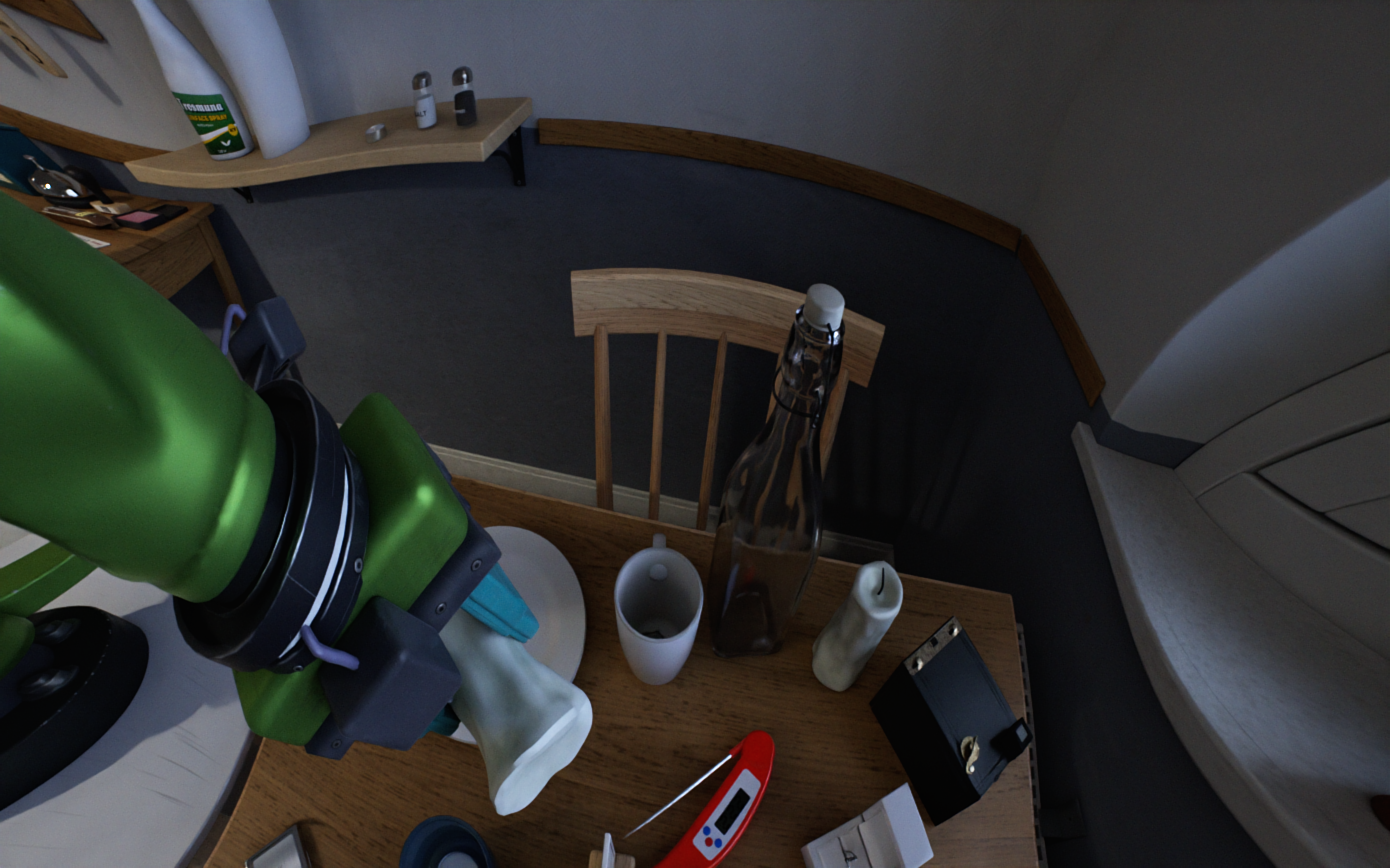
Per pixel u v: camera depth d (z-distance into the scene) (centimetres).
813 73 69.5
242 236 108.7
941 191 75.5
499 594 20.8
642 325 67.1
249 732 41.2
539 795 40.5
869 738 43.7
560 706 21.9
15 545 51.5
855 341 61.1
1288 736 33.0
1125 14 51.9
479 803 39.6
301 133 77.9
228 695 42.8
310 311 123.3
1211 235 39.3
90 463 6.4
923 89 65.5
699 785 41.5
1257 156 38.0
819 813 40.1
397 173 93.8
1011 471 77.4
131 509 7.1
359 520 13.0
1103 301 51.8
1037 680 60.0
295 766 38.8
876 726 44.3
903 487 121.1
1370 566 38.5
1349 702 35.1
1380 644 37.9
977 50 58.2
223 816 92.3
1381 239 35.2
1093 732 45.4
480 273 107.4
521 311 112.1
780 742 43.6
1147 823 37.8
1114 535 44.8
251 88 67.4
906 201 77.9
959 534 95.8
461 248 104.0
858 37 63.6
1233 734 32.6
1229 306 38.5
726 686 46.5
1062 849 46.0
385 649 13.0
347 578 12.4
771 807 40.5
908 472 117.7
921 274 86.6
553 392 125.9
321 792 37.9
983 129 65.8
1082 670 49.8
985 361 90.8
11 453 5.8
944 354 95.6
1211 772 32.5
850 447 117.1
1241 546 43.8
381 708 13.1
